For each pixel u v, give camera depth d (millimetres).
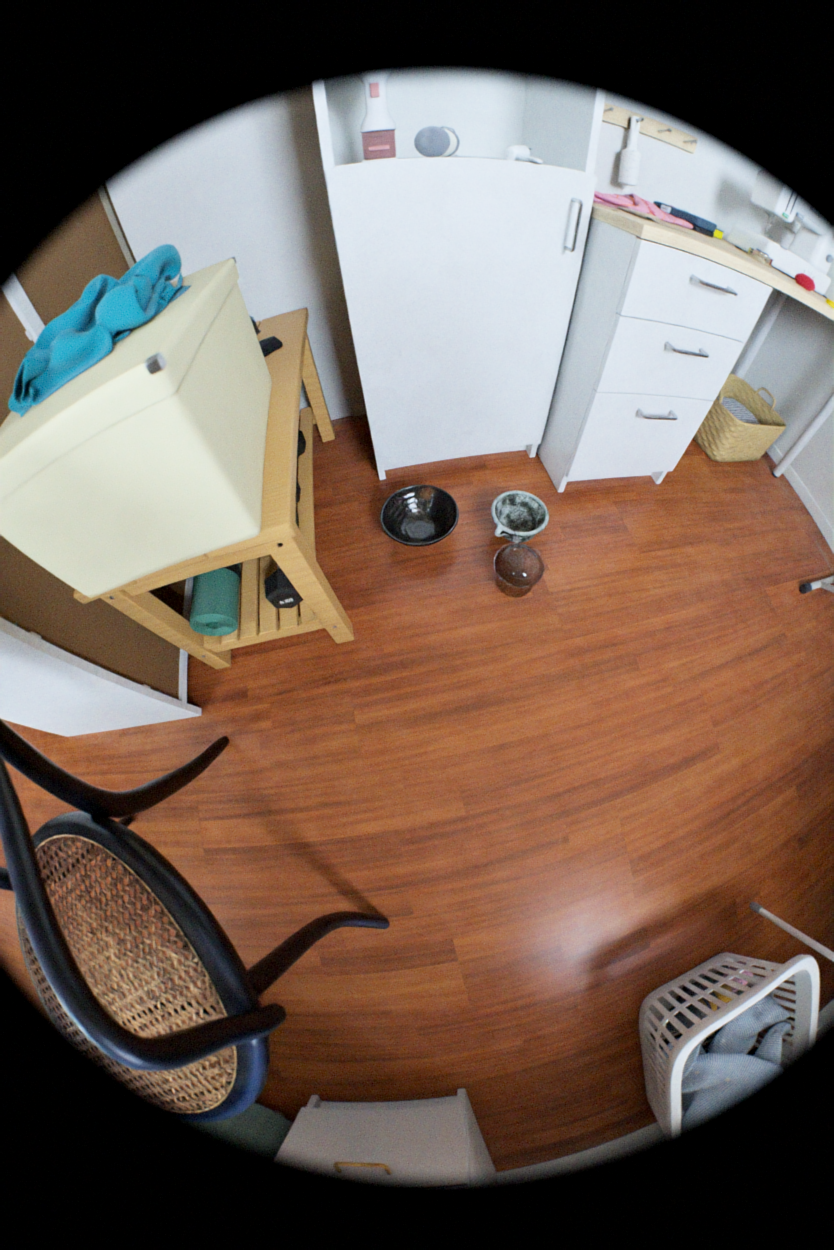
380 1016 533
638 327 540
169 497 323
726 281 411
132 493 296
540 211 414
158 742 766
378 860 682
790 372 910
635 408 748
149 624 579
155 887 284
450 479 1063
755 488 1096
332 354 960
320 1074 448
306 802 727
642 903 622
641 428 813
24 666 371
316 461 1109
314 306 795
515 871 670
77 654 443
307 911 631
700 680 818
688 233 387
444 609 899
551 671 837
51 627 390
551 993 550
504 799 731
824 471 938
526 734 783
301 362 630
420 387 783
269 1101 386
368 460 1102
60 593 417
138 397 211
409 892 655
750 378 1131
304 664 848
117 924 255
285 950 353
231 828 696
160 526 352
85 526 299
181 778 537
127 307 203
